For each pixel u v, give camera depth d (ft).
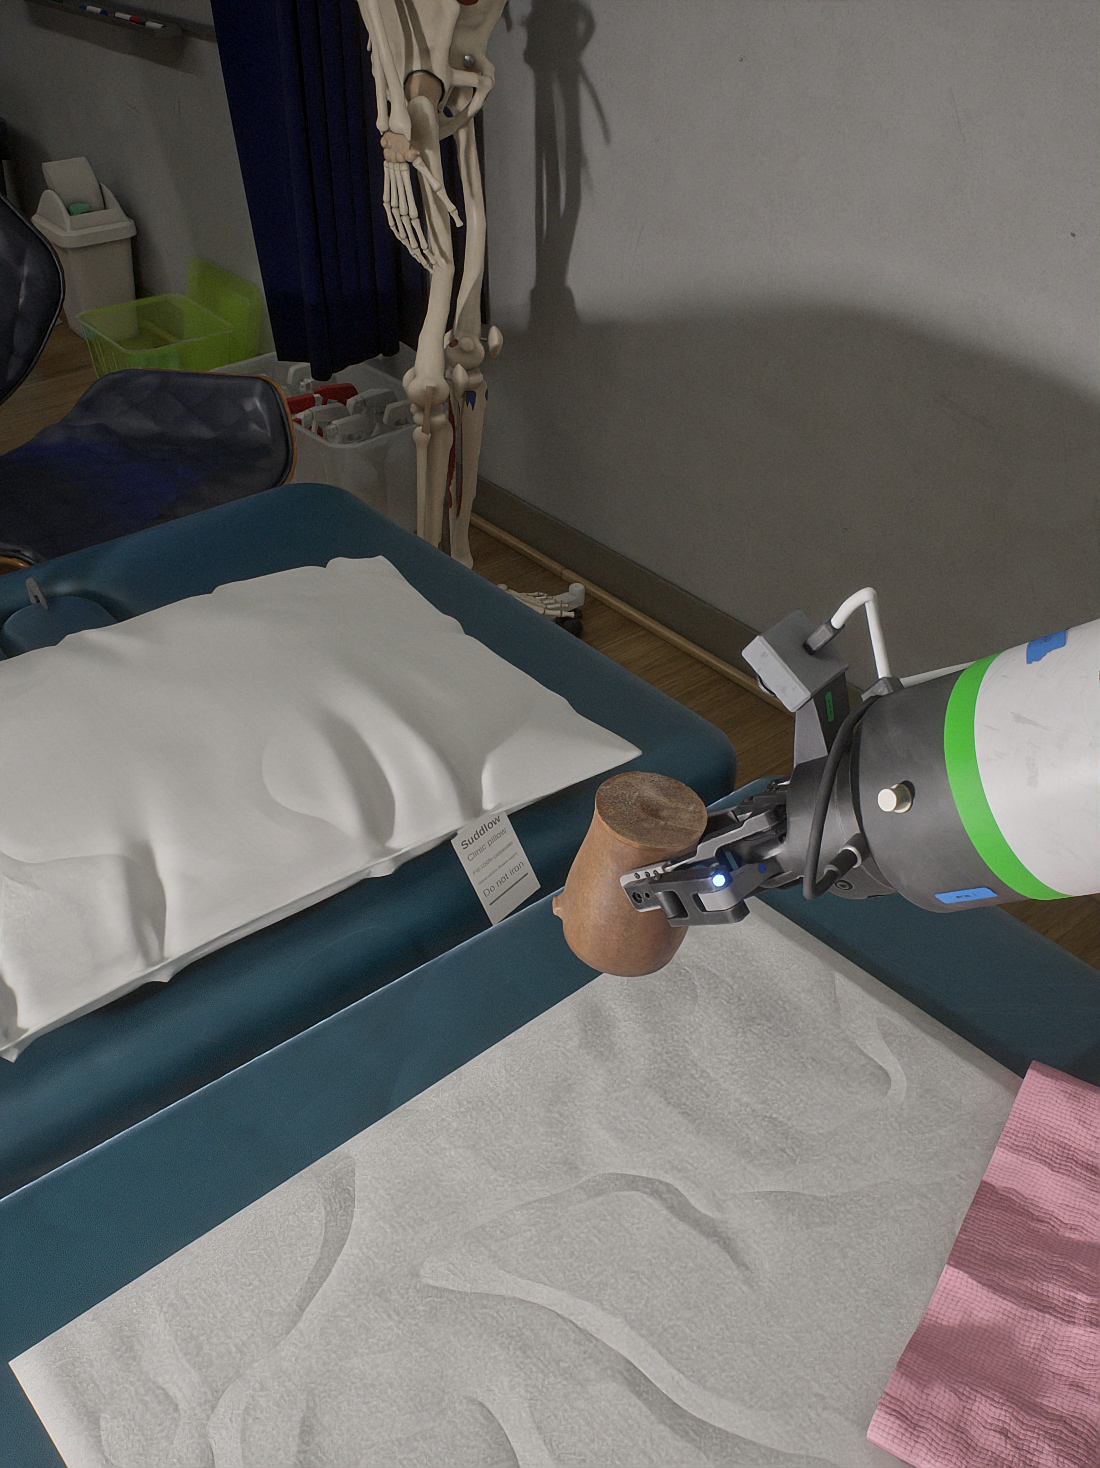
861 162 5.881
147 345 12.289
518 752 2.941
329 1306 2.123
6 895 2.462
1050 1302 2.088
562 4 6.942
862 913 2.849
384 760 2.807
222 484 5.530
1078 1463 1.857
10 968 2.400
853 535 6.741
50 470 5.692
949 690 1.801
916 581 6.531
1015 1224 2.201
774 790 2.247
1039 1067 2.425
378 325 7.961
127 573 4.054
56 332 12.590
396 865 2.850
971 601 6.312
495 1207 2.268
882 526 6.570
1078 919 6.181
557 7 6.978
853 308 6.213
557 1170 2.326
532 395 8.414
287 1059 2.545
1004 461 5.881
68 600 3.943
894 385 6.195
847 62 5.746
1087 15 4.880
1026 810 1.654
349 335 7.810
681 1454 1.930
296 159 7.050
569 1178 2.313
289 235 7.623
